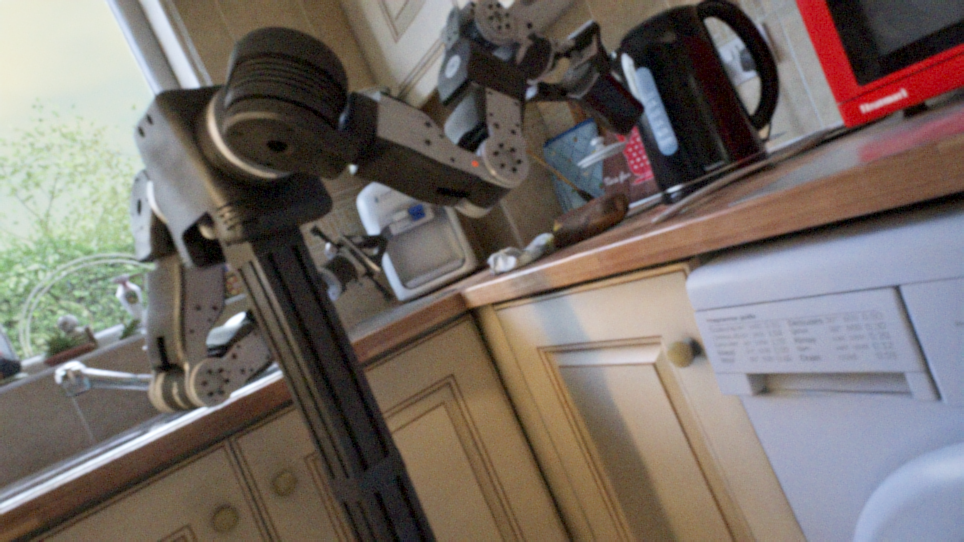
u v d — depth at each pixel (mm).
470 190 676
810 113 1258
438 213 1687
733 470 851
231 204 656
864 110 785
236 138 565
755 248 733
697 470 911
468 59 704
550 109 1841
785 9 1227
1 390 1389
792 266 631
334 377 686
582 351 1044
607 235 996
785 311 648
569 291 995
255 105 534
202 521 1012
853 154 651
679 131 938
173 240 781
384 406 1166
